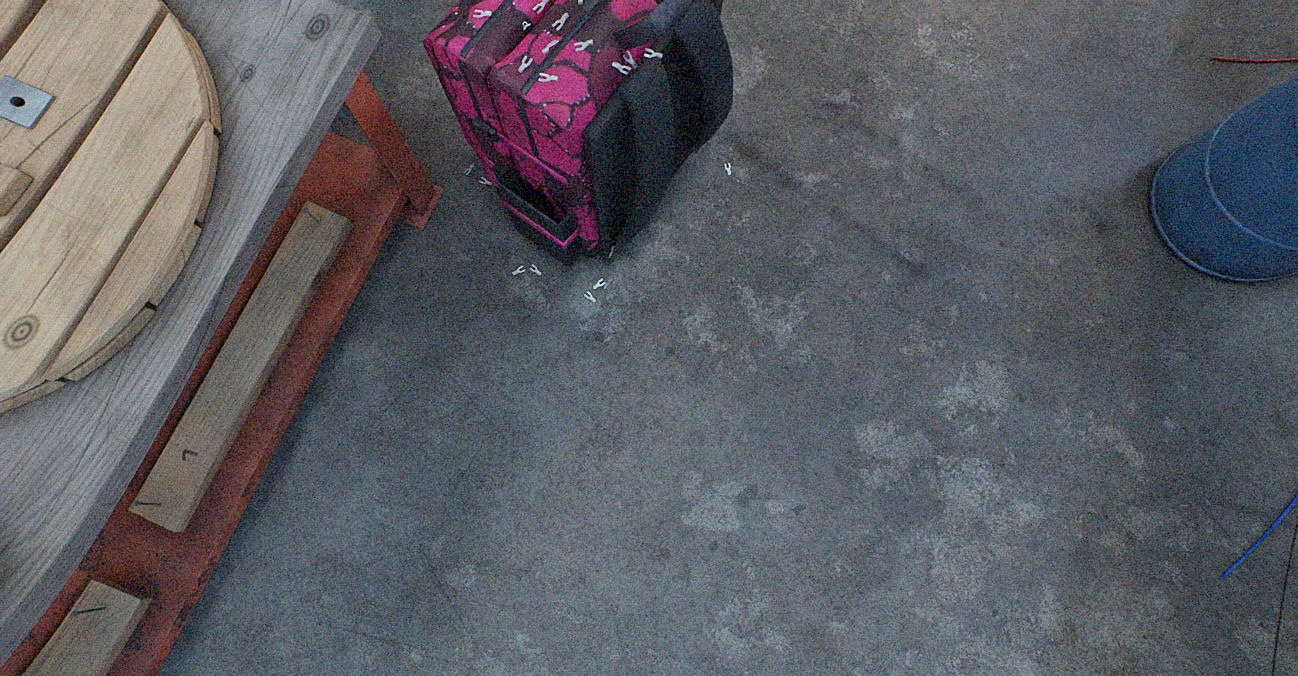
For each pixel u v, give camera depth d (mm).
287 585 1114
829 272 1220
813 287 1215
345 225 1112
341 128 1284
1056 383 1176
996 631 1093
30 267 745
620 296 1213
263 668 1087
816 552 1120
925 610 1101
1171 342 1190
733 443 1158
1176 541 1121
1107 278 1215
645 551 1122
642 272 1222
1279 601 1104
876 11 1331
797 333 1197
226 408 1048
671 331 1199
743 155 1269
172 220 756
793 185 1255
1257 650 1090
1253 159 1059
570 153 871
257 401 1075
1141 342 1191
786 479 1145
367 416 1171
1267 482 1141
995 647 1088
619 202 1059
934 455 1152
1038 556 1117
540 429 1164
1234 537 1123
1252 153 1059
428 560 1121
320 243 1103
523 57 835
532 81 820
